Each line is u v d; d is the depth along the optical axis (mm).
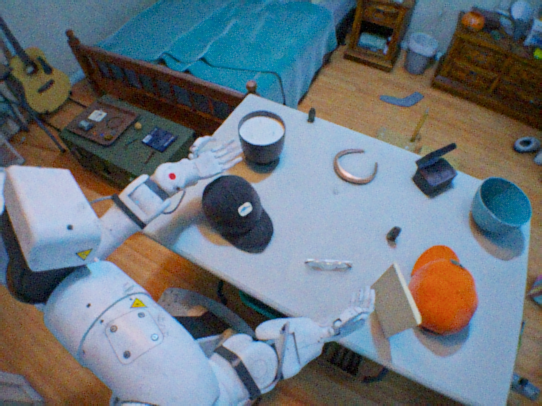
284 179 1051
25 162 2081
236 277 864
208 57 1769
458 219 960
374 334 777
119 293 300
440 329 711
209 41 1927
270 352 514
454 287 707
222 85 1677
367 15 2298
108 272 321
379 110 2323
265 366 504
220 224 877
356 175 1058
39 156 2109
